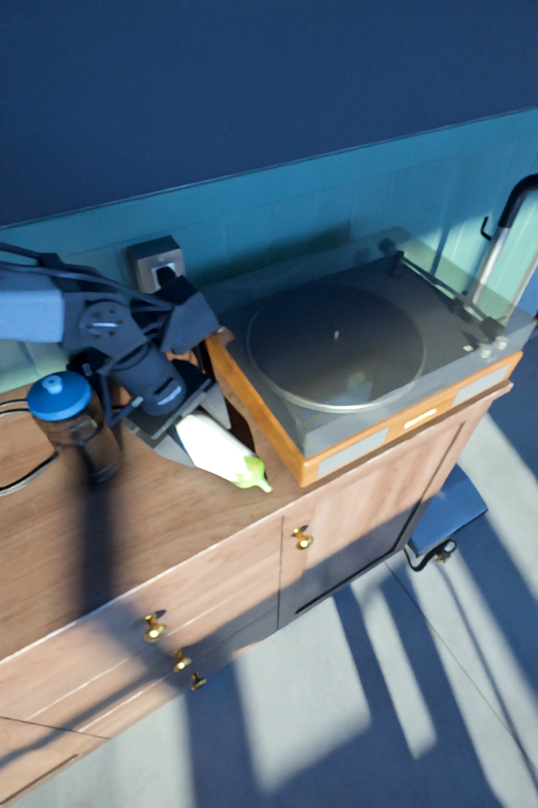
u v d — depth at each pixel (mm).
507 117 921
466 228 1123
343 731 1147
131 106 568
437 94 802
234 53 588
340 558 1075
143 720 1151
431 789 1078
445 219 1055
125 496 628
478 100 862
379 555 1300
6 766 810
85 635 589
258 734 1139
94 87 535
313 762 1105
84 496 626
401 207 949
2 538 584
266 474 657
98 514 609
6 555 570
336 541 953
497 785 1086
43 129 536
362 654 1262
